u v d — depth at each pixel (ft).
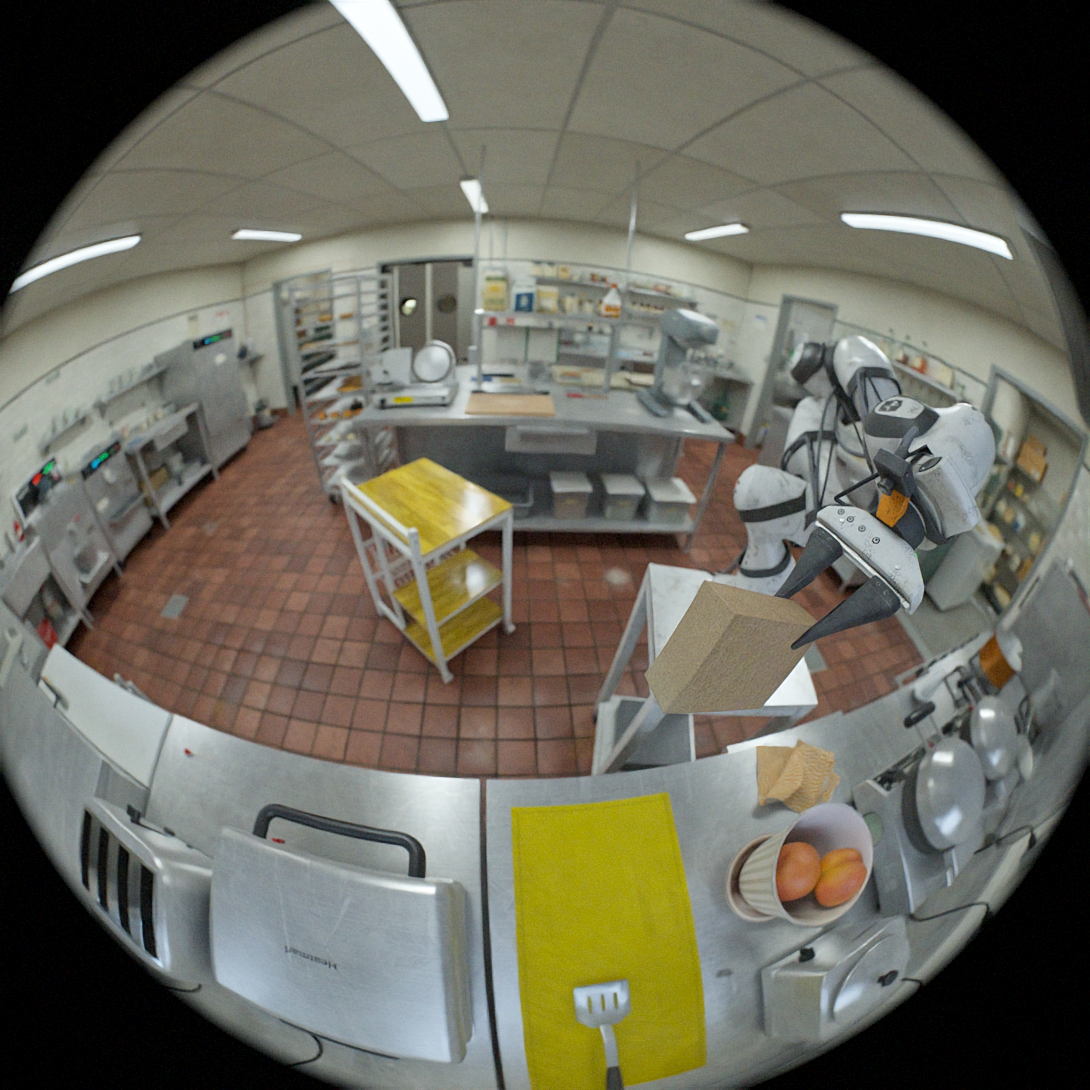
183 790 1.047
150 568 5.857
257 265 9.493
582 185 6.299
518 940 0.923
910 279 4.101
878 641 5.859
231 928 0.378
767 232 6.469
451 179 5.853
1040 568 2.021
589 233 10.820
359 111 1.968
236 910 0.469
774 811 1.400
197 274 6.839
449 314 12.862
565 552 7.747
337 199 5.753
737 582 2.186
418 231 10.240
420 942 0.640
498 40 0.926
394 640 5.621
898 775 1.134
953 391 3.853
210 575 6.108
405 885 0.827
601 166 4.870
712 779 1.620
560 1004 0.612
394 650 5.466
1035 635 1.401
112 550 4.964
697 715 4.856
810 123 1.225
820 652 5.741
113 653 3.720
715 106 1.751
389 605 6.204
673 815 1.466
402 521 4.098
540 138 3.711
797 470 1.908
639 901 1.091
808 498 1.642
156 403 7.092
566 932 0.967
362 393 6.851
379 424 5.613
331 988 0.347
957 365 3.812
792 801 1.399
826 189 2.705
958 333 3.430
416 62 1.083
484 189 6.873
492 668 5.406
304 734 4.036
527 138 3.720
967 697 1.627
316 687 4.687
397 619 5.593
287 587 6.217
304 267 10.228
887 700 1.869
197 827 0.913
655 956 0.819
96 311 2.835
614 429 5.984
